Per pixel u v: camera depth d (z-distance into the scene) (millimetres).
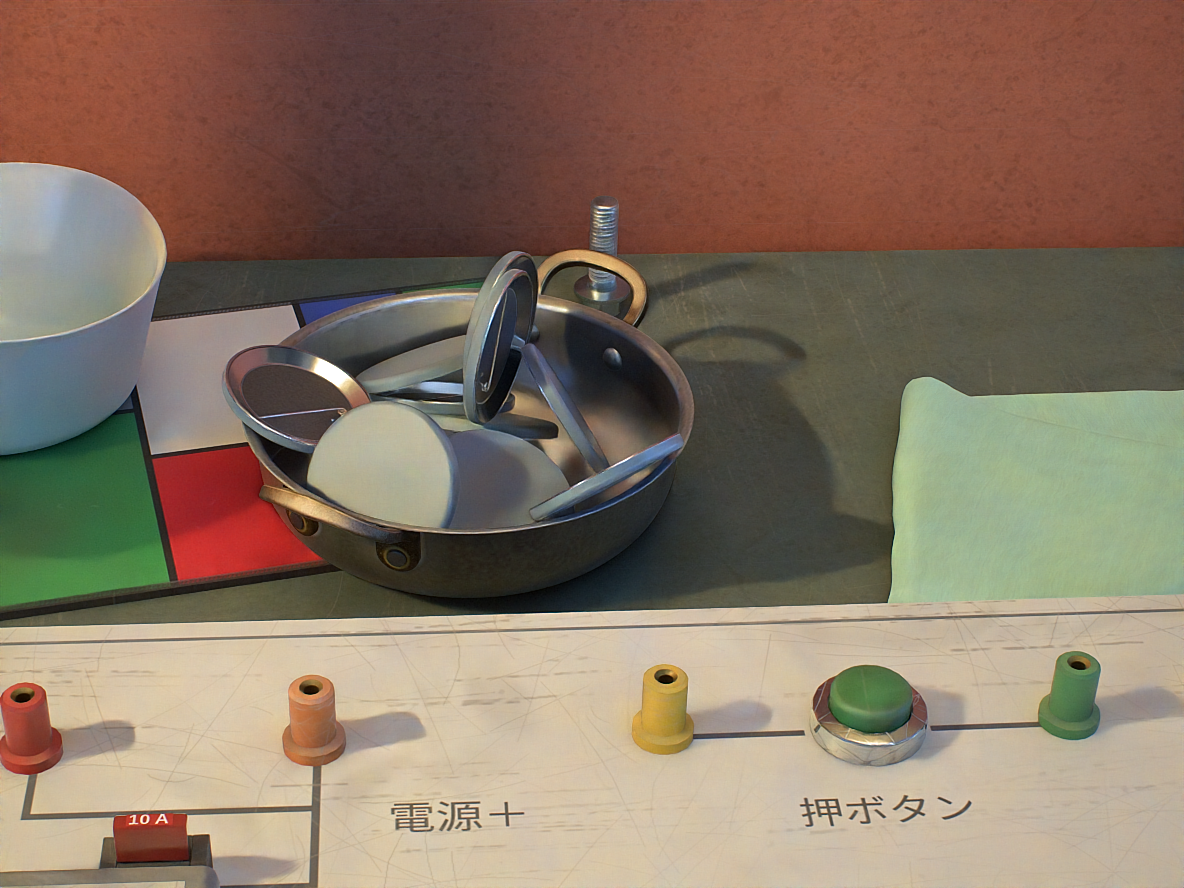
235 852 596
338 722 636
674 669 631
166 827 569
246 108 936
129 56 919
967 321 932
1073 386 891
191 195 956
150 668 659
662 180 970
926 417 837
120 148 941
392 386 801
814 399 878
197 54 920
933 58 948
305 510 706
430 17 920
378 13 917
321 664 663
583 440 785
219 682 655
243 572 769
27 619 749
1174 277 968
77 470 818
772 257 973
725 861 598
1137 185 990
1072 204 993
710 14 929
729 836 606
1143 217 999
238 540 784
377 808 612
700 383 885
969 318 934
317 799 614
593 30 929
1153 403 873
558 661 667
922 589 750
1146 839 609
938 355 908
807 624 685
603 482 716
